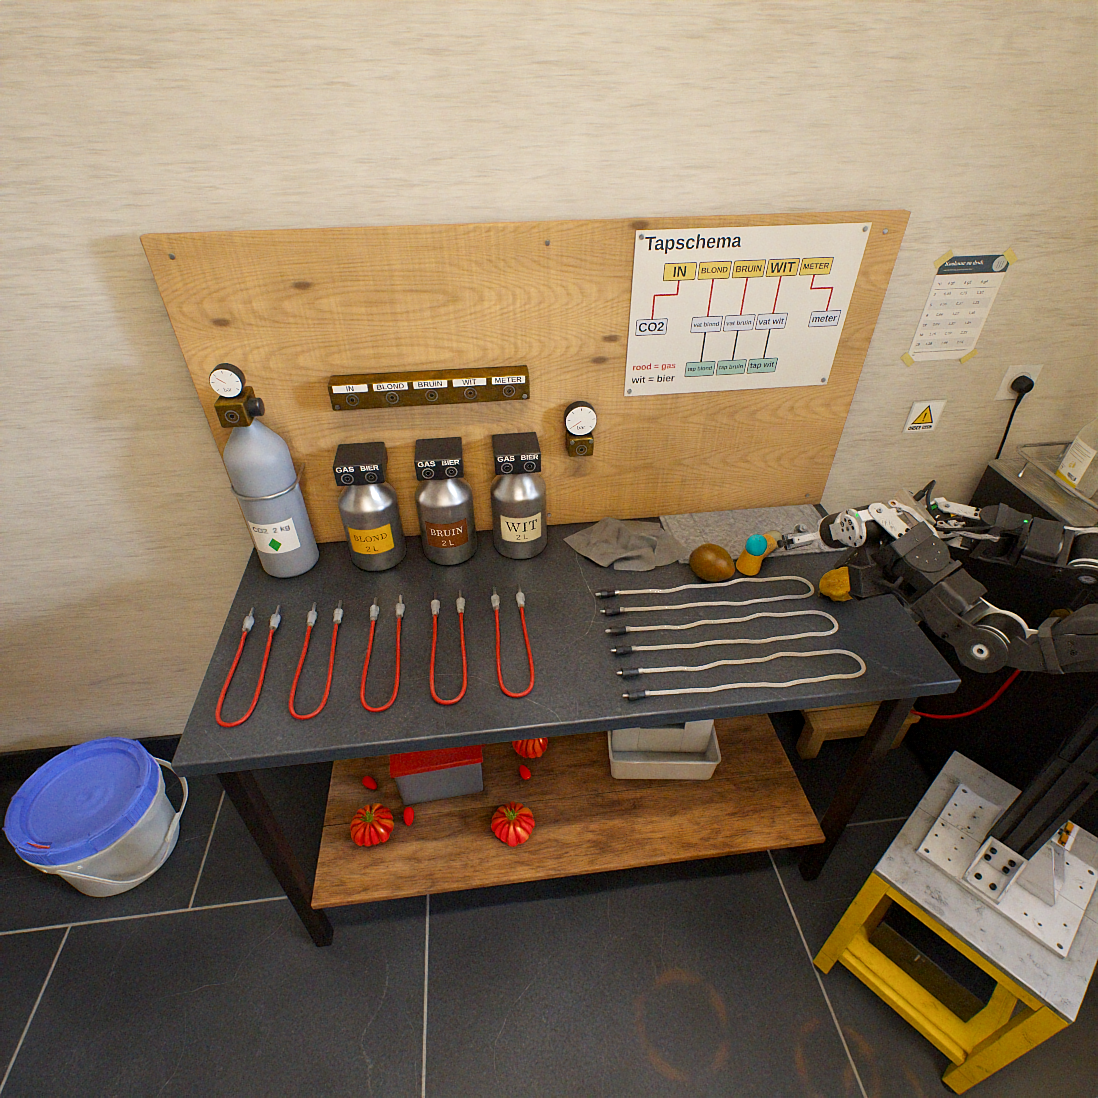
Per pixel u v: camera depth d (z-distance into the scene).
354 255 1.049
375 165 1.031
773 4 0.967
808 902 1.568
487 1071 1.314
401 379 1.150
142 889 1.598
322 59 0.941
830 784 1.815
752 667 1.115
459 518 1.268
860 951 1.349
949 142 1.115
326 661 1.129
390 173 1.040
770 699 1.061
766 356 1.249
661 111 1.034
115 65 0.916
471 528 1.312
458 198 1.074
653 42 0.977
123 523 1.376
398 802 1.542
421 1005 1.404
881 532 0.912
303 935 1.515
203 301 1.064
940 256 1.238
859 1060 1.326
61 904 1.571
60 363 1.158
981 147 1.127
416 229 1.037
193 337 1.097
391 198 1.062
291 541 1.252
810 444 1.393
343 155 1.017
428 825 1.496
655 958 1.474
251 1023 1.380
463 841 1.466
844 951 1.362
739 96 1.034
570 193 1.091
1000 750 1.544
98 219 1.029
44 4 0.869
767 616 1.213
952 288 1.280
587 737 1.683
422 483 1.260
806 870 1.586
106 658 1.607
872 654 1.138
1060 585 1.345
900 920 1.303
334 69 0.950
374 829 1.430
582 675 1.102
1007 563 1.090
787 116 1.060
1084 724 0.935
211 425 1.198
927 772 1.844
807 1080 1.301
